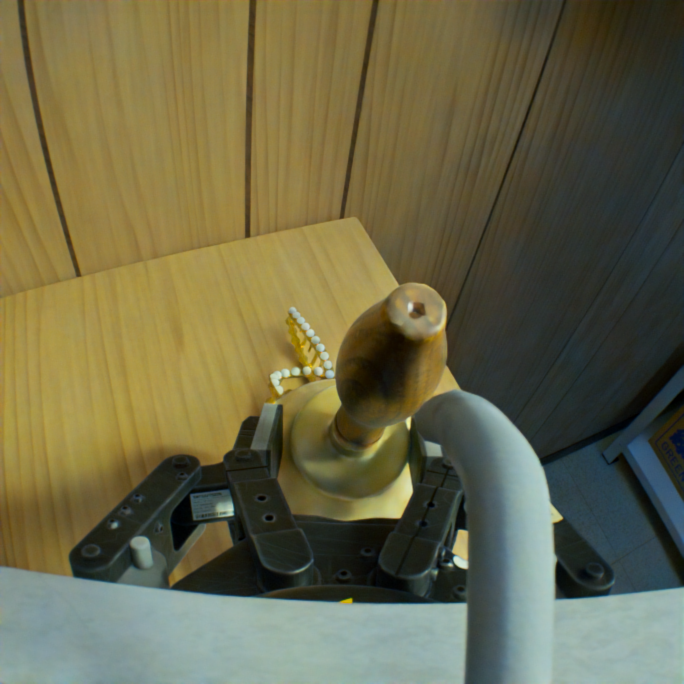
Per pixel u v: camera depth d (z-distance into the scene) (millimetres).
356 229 458
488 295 653
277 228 448
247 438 204
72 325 374
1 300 378
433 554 132
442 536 142
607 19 390
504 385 885
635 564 1275
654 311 918
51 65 274
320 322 400
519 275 646
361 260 438
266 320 395
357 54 351
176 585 129
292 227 454
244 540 147
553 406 1074
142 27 281
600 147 518
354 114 390
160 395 352
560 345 854
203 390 358
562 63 416
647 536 1321
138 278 404
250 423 215
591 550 143
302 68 345
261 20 307
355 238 451
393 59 364
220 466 186
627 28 403
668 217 682
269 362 376
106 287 396
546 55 405
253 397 360
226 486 178
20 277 378
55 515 298
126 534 143
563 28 386
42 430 327
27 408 334
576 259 670
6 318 370
